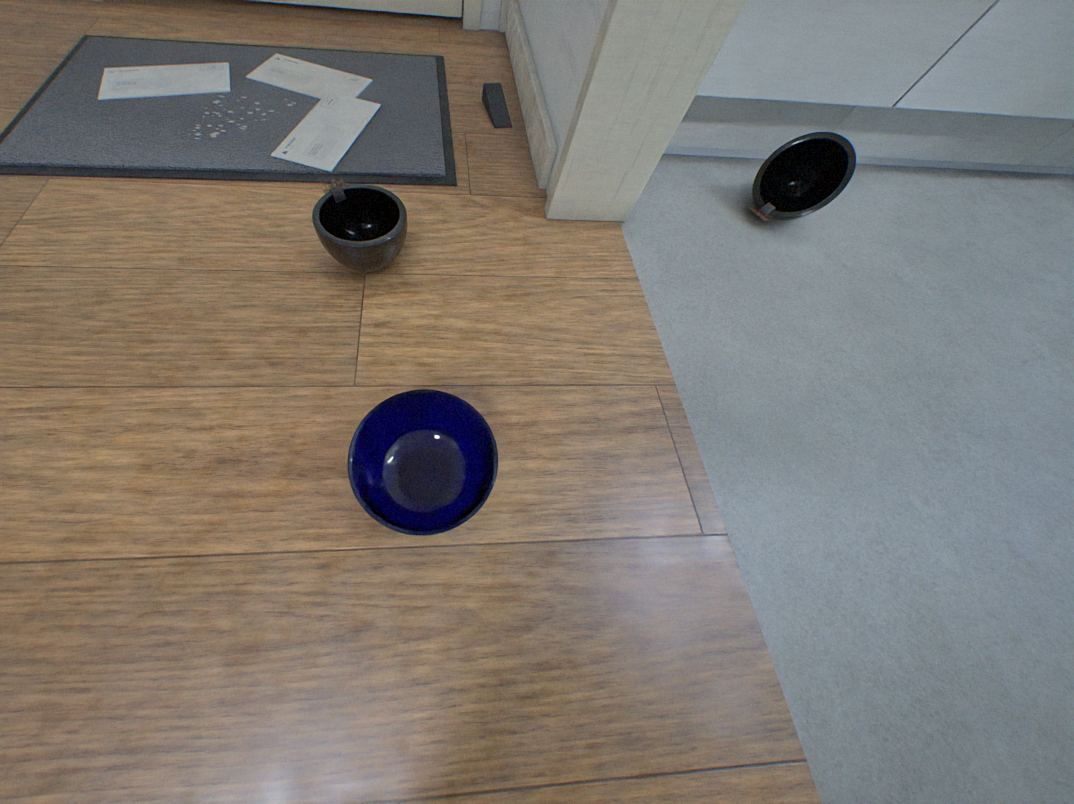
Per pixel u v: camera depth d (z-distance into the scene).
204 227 0.540
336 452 0.403
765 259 0.598
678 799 0.296
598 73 0.426
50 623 0.317
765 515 0.406
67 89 0.656
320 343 0.465
